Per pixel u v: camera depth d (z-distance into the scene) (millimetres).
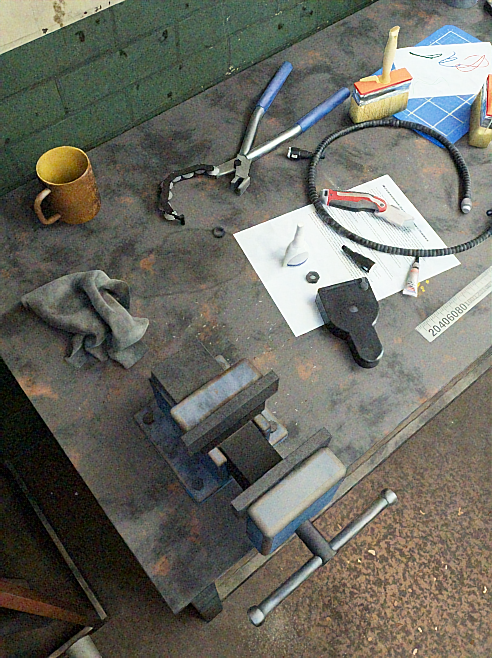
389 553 1574
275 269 924
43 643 1451
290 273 920
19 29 823
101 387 824
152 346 856
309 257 936
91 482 759
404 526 1609
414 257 938
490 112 994
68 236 951
